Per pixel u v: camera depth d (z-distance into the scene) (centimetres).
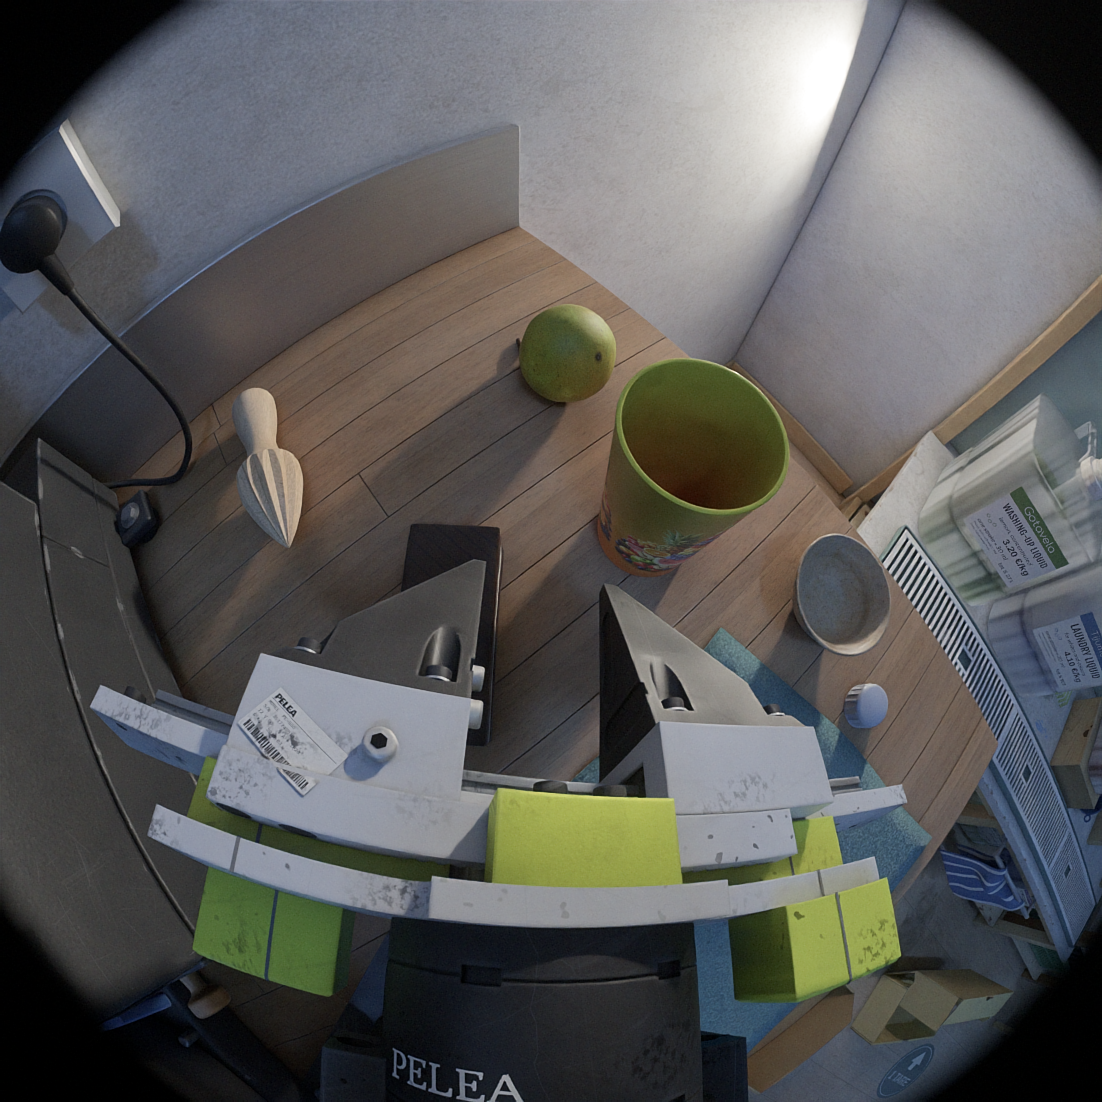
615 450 20.4
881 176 59.1
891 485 80.2
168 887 12.5
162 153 14.7
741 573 30.8
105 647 18.9
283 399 33.5
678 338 95.2
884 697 26.7
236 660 26.9
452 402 33.9
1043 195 33.3
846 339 95.7
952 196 49.7
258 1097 11.3
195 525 29.7
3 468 18.1
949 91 33.6
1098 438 47.8
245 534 29.8
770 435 20.7
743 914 6.3
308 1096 14.5
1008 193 39.3
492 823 6.2
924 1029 63.9
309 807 6.0
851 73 40.8
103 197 12.6
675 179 49.6
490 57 23.2
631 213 51.5
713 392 22.2
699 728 9.1
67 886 7.4
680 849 7.0
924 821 25.2
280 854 5.4
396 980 5.0
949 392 79.0
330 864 5.5
